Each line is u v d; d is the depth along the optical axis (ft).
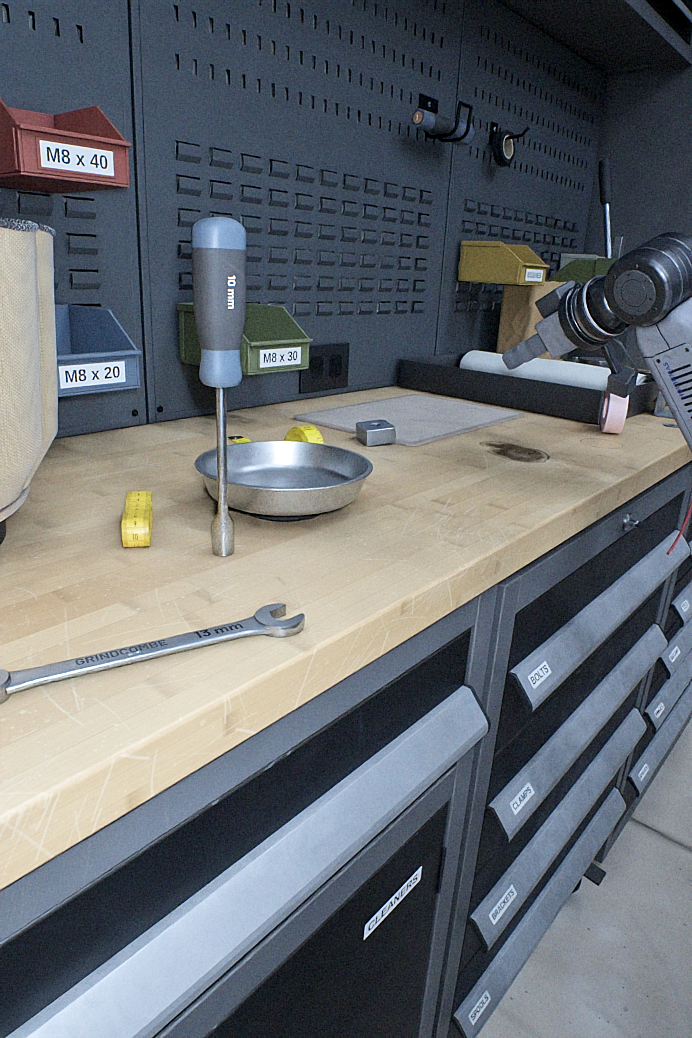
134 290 2.671
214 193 2.814
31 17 2.352
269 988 1.537
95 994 1.056
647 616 3.529
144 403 2.844
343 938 1.763
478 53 3.935
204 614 1.349
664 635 3.670
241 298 1.418
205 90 2.670
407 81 3.540
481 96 4.067
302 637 1.282
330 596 1.448
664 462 2.806
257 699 1.156
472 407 3.531
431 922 2.247
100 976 1.076
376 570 1.584
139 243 2.642
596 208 5.573
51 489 2.031
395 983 2.147
